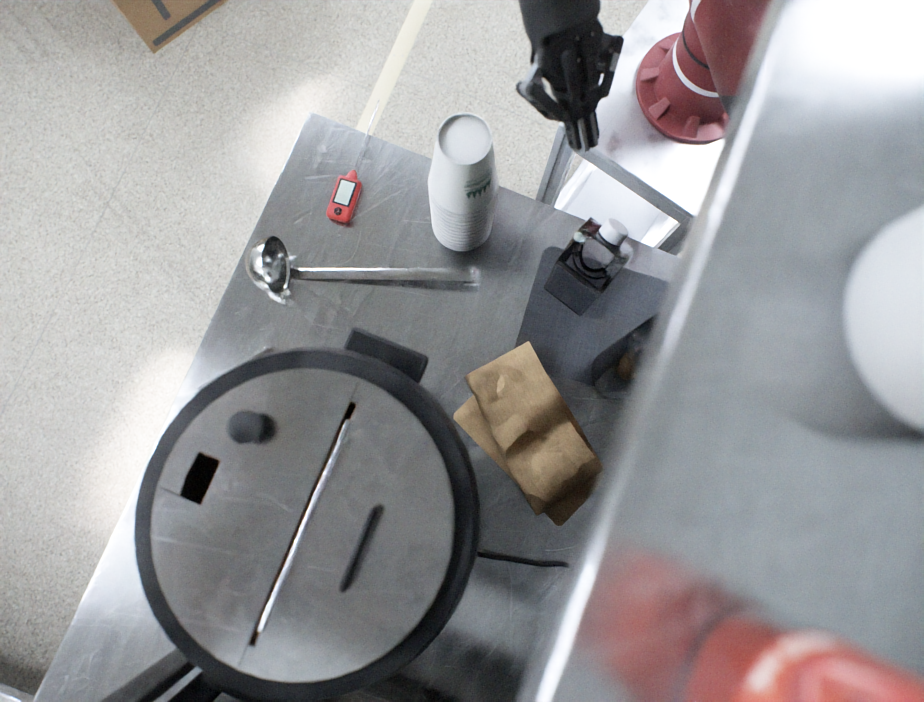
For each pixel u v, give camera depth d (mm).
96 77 1860
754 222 245
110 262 1786
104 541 1683
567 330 867
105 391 1737
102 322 1762
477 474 842
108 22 1884
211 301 1778
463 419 847
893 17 258
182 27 1867
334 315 866
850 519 231
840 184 248
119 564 815
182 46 1879
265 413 554
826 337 240
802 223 246
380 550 542
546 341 865
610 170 1068
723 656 204
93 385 1738
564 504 837
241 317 863
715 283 242
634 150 1037
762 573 227
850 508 231
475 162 646
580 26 551
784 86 253
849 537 230
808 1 259
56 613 1656
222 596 533
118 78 1861
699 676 211
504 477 842
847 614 226
